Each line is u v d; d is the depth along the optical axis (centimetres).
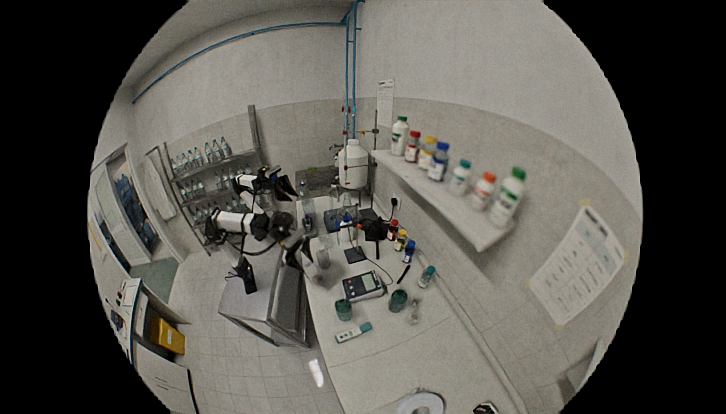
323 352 51.1
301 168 185.3
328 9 79.9
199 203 149.1
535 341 24.2
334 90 145.9
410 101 67.7
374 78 90.6
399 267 86.4
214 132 118.1
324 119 161.9
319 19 86.7
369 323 62.5
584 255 14.6
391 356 50.6
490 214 35.2
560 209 22.1
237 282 74.0
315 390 81.9
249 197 93.0
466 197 44.2
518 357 28.5
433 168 48.5
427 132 64.4
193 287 132.1
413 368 45.8
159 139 78.1
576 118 11.0
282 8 62.1
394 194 103.8
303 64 117.2
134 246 93.8
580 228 16.3
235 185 84.5
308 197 132.9
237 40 68.5
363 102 116.2
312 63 119.6
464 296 60.2
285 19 74.3
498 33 16.9
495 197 42.2
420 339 55.7
